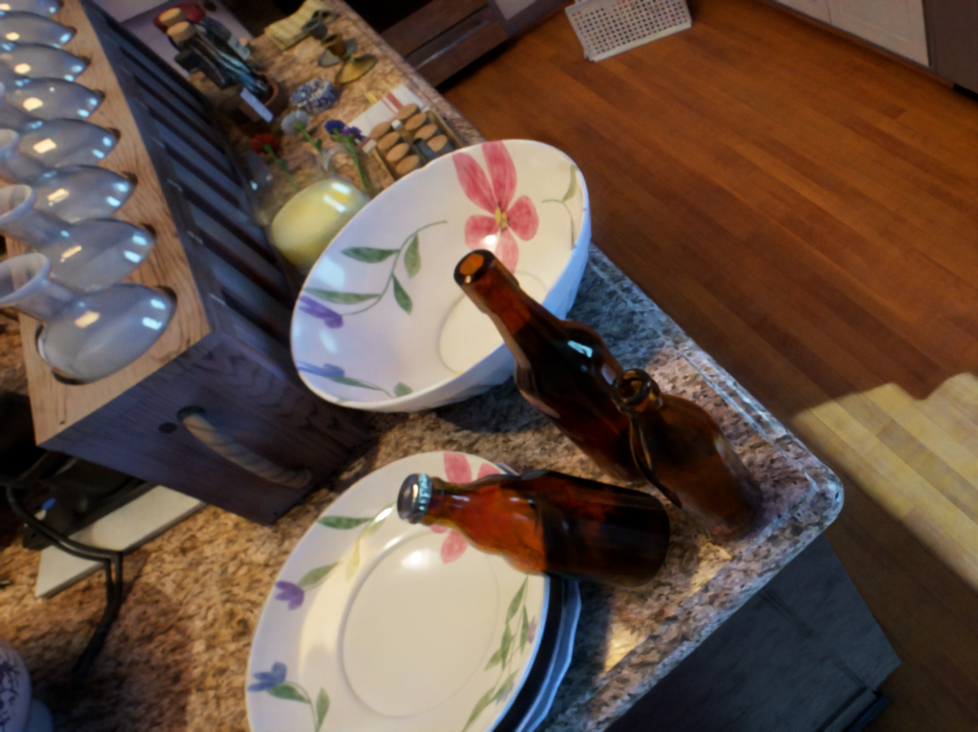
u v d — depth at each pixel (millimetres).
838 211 2012
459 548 583
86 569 660
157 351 526
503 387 696
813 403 1708
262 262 798
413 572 578
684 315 1911
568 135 2437
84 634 630
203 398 550
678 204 2140
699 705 747
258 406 588
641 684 540
